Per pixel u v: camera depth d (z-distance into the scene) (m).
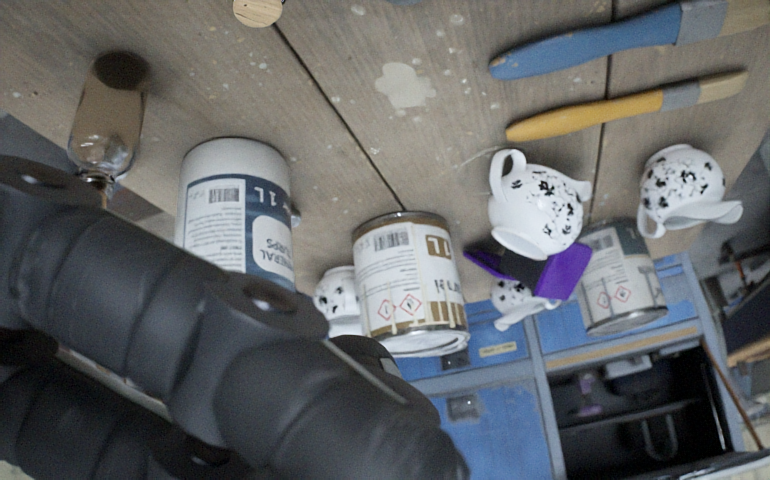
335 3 0.245
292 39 0.265
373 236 0.482
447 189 0.453
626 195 0.508
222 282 0.053
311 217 0.473
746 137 0.413
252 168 0.333
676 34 0.265
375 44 0.278
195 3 0.231
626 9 0.262
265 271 0.306
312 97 0.315
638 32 0.264
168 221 1.333
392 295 0.451
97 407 0.054
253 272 0.300
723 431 2.122
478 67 0.305
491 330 2.517
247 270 0.299
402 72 0.303
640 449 2.734
